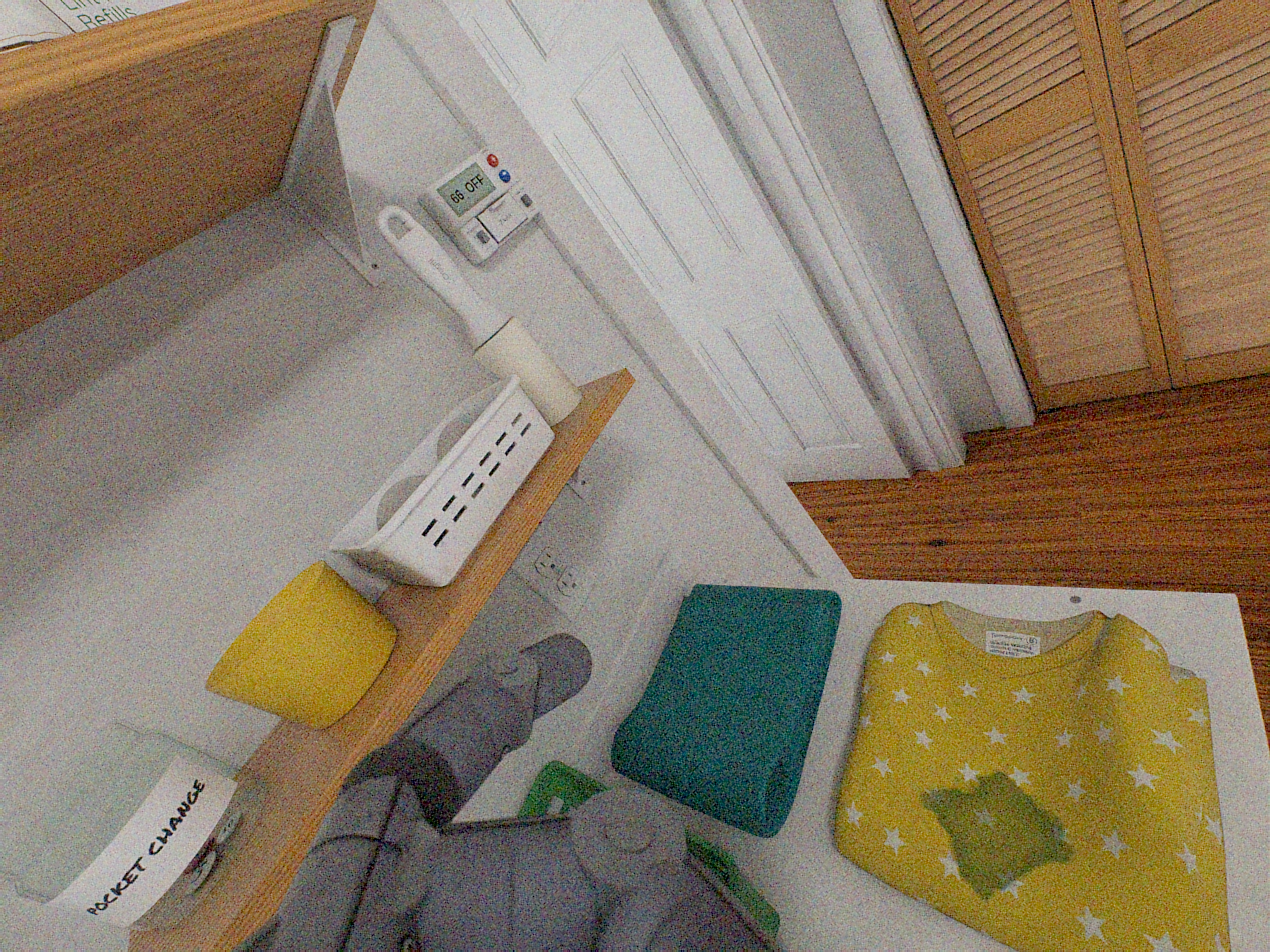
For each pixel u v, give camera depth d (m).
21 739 0.331
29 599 0.341
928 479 1.734
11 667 0.332
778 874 0.432
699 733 0.528
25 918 0.323
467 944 0.075
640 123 1.321
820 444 1.881
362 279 0.509
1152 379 1.414
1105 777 0.322
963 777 0.381
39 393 0.355
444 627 0.350
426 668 0.339
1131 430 1.422
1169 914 0.268
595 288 0.697
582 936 0.079
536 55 1.329
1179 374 1.375
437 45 0.579
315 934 0.067
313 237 0.484
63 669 0.346
